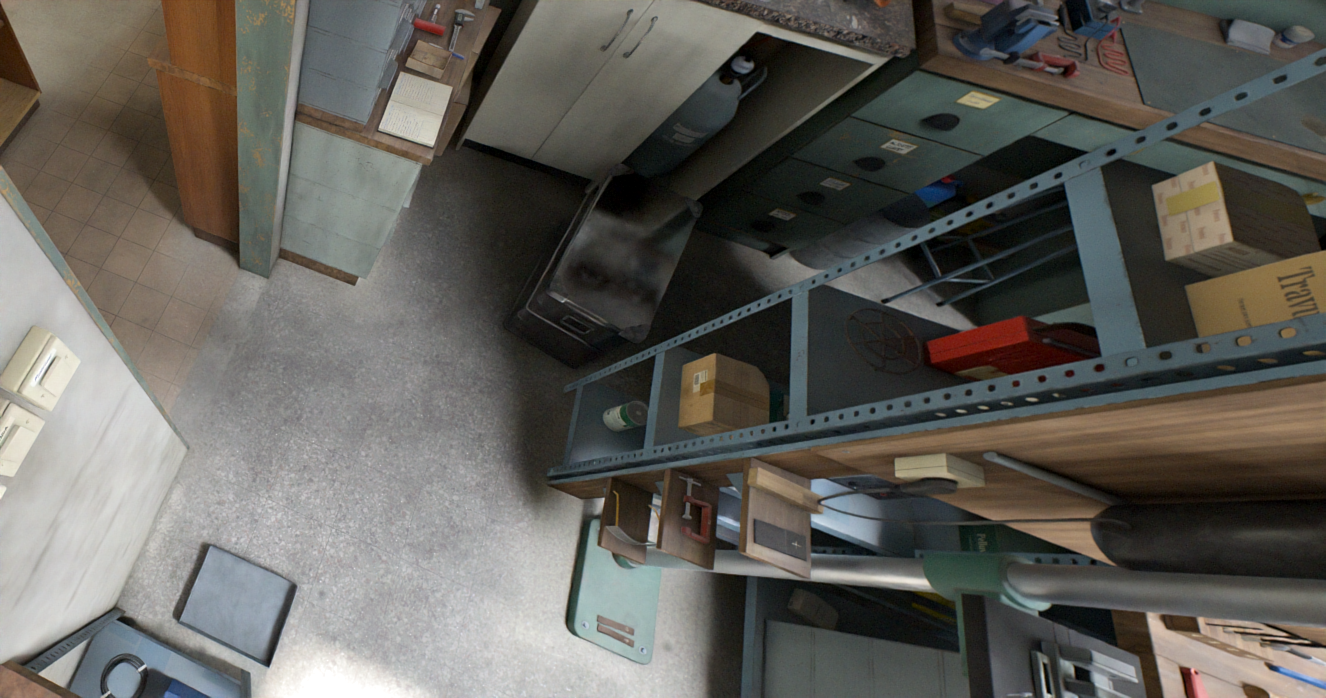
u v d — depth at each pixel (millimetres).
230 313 2069
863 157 1715
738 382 1349
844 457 952
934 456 842
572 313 1774
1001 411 738
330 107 1336
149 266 2141
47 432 697
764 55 2002
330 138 1435
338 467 1852
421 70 1460
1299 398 537
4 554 716
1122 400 634
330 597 1695
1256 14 1448
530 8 1830
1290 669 865
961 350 1001
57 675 1287
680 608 1705
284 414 1920
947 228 896
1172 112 1335
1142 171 734
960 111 1507
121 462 1100
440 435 1903
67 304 616
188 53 1318
